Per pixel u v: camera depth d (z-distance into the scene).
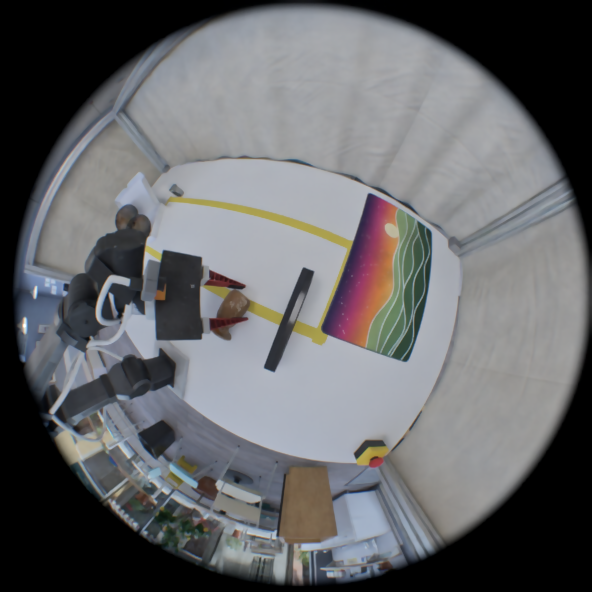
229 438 0.865
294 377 0.286
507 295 0.109
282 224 0.329
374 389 0.279
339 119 0.171
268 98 0.130
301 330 0.299
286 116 0.198
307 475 0.688
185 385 0.276
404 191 0.302
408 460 0.159
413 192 0.293
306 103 0.148
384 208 0.336
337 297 0.305
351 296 0.305
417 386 0.274
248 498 0.336
